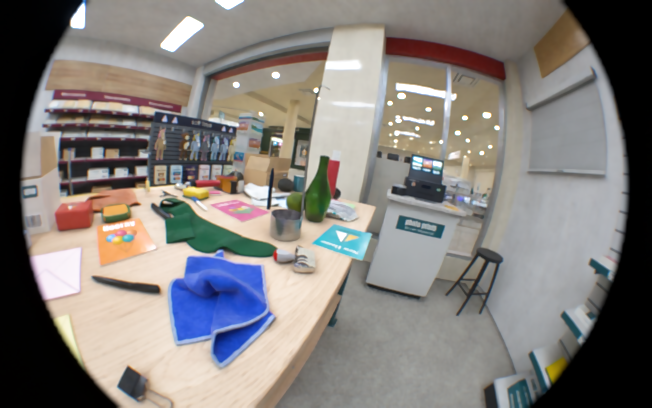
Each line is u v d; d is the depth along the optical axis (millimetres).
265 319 162
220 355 97
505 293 839
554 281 347
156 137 1259
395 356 701
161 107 2201
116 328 50
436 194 1337
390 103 5119
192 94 2664
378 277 1387
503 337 557
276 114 8679
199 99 2725
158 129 1256
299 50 1866
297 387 478
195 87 2618
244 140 2863
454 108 3905
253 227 422
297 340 148
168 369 54
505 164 1228
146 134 1947
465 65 1266
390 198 1260
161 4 640
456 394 292
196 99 2662
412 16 1073
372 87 1471
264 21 1473
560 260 361
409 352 718
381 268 1372
